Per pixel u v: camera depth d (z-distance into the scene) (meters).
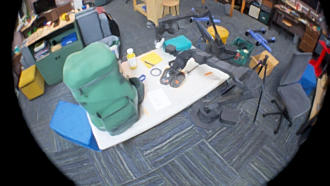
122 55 2.402
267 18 3.320
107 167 1.029
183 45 1.232
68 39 1.725
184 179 0.987
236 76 0.485
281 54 2.428
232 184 0.868
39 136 1.054
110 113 0.580
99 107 0.583
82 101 0.523
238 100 0.535
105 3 4.510
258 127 1.355
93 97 0.552
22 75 1.357
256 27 3.281
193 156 1.188
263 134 1.267
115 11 3.985
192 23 3.273
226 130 1.392
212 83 0.997
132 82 0.841
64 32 1.812
